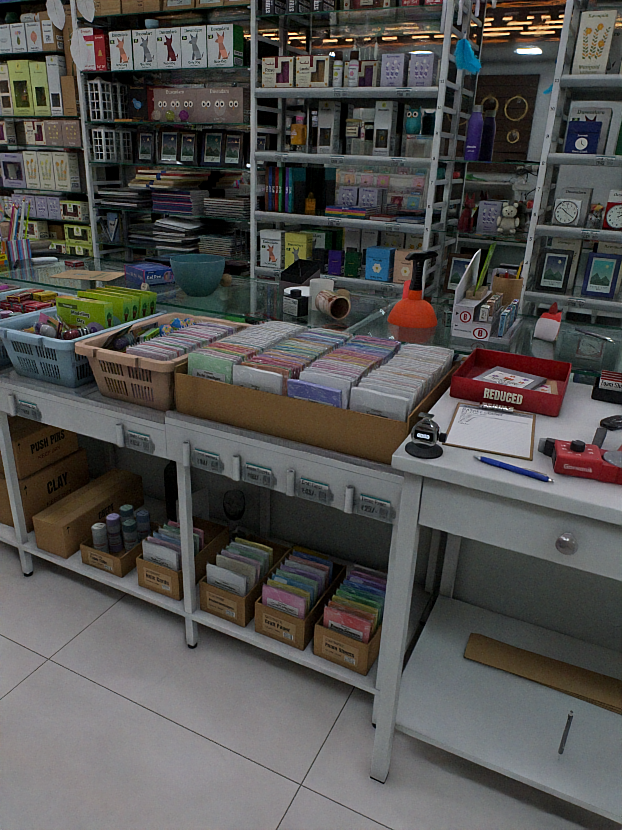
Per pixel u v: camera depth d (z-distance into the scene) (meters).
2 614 1.873
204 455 1.474
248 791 1.381
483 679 1.502
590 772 1.277
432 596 1.860
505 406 1.276
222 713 1.573
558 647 1.610
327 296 1.832
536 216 2.551
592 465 1.011
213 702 1.603
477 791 1.399
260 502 2.026
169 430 1.502
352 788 1.396
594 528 0.984
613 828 1.328
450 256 2.929
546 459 1.085
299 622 1.579
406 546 1.158
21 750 1.452
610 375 1.385
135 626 1.849
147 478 2.276
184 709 1.580
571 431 1.204
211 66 2.978
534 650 1.598
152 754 1.457
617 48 2.379
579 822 1.338
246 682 1.669
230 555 1.740
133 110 3.450
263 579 1.723
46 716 1.543
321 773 1.428
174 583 1.752
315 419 1.327
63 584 2.014
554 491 0.980
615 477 1.008
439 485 1.083
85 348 1.560
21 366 1.757
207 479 2.140
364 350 1.547
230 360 1.440
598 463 1.007
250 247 3.205
